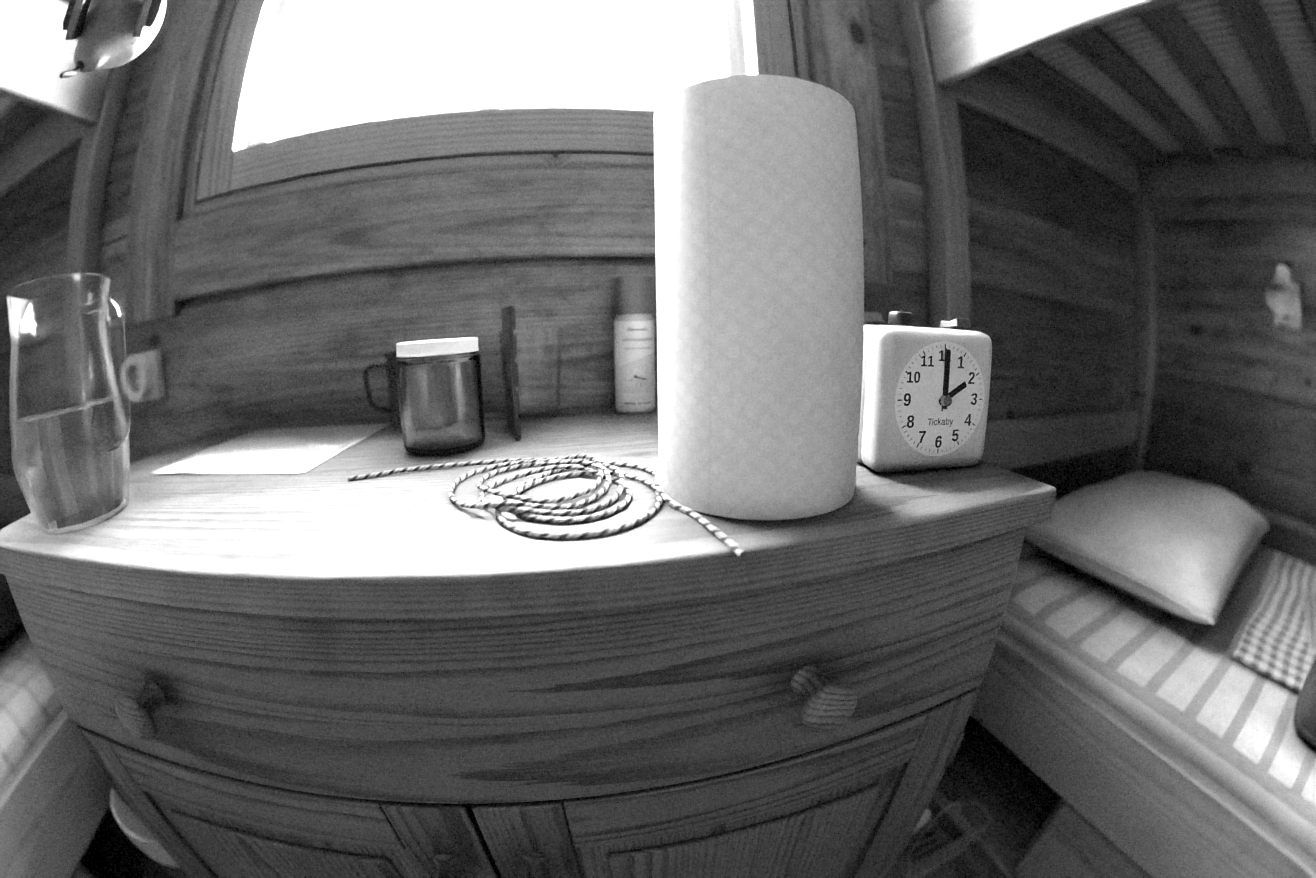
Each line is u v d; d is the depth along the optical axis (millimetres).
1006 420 764
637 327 552
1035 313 773
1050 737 442
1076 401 848
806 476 254
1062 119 671
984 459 753
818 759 292
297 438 458
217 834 211
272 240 487
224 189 464
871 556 246
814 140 220
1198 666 320
